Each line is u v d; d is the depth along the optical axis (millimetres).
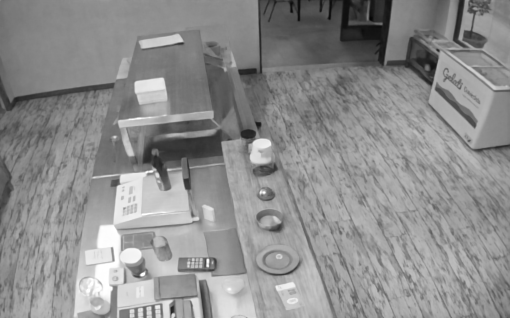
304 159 3952
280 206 1976
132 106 2353
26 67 4845
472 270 2766
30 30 4486
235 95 3261
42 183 3733
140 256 1784
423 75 5427
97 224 2162
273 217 1911
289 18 7468
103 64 5049
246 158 2289
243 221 1901
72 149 4185
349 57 5909
